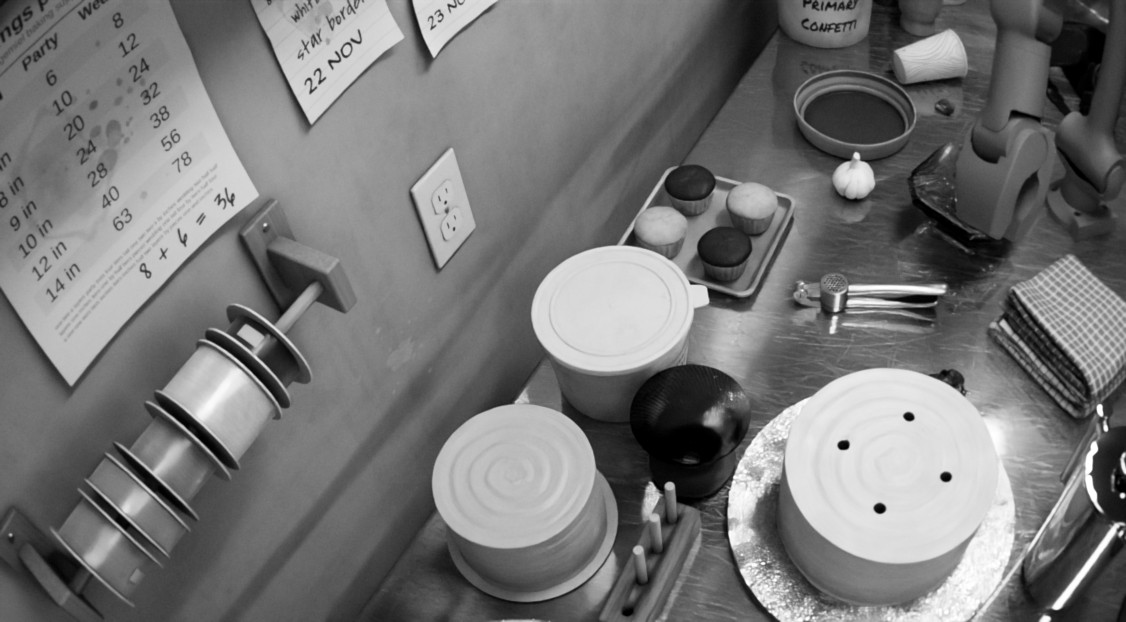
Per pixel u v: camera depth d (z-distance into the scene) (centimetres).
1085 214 100.5
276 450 81.3
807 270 105.1
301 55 67.6
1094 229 100.0
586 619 81.7
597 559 85.2
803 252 107.1
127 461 62.1
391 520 103.5
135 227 58.5
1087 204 99.7
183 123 59.5
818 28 131.4
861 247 106.2
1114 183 92.6
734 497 86.2
